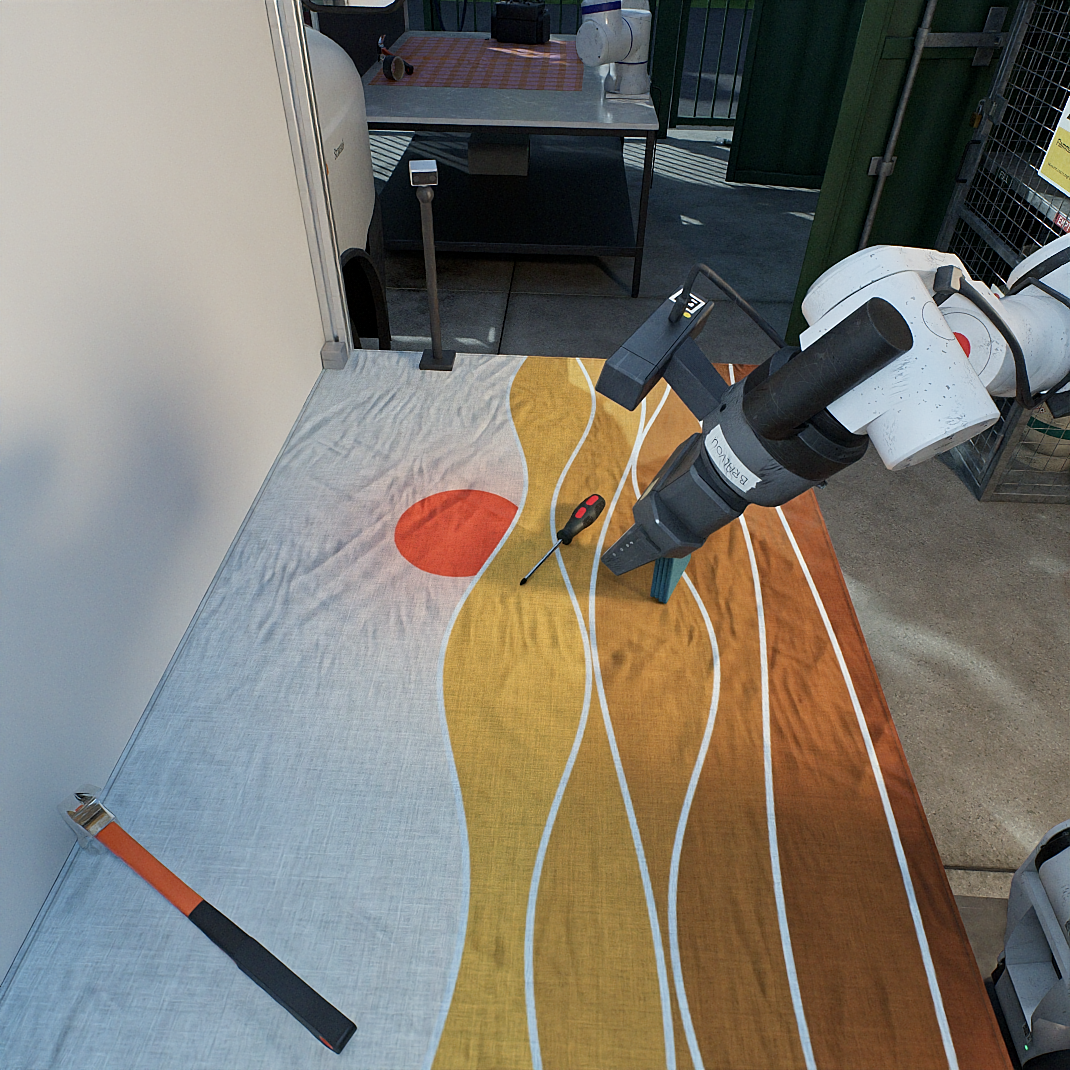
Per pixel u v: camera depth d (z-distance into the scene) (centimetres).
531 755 83.2
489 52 406.6
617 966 67.6
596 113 316.4
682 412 134.6
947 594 214.1
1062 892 89.1
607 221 361.4
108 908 70.6
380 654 93.2
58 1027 63.5
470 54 401.9
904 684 190.6
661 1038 63.6
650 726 86.2
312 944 68.5
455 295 352.1
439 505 114.5
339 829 76.6
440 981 66.5
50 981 66.0
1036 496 242.8
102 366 75.9
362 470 120.6
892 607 210.1
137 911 70.4
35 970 66.7
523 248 340.4
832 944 69.2
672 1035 63.7
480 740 84.5
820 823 77.9
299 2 112.8
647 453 125.2
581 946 68.8
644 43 325.5
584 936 69.4
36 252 65.9
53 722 71.0
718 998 65.8
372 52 377.2
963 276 47.2
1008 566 223.0
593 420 132.2
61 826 72.8
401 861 74.3
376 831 76.5
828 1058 62.7
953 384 42.9
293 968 67.1
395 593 100.9
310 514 112.5
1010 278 61.7
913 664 195.4
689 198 455.6
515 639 95.3
